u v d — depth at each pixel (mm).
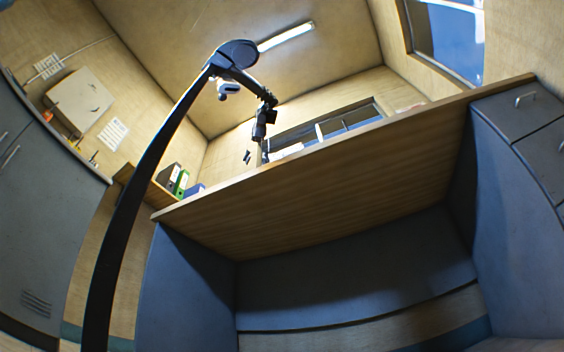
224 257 1111
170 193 1360
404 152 581
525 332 202
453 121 487
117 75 1319
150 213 1416
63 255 455
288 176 630
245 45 683
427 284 680
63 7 570
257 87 838
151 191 1307
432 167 646
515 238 328
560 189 170
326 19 1555
